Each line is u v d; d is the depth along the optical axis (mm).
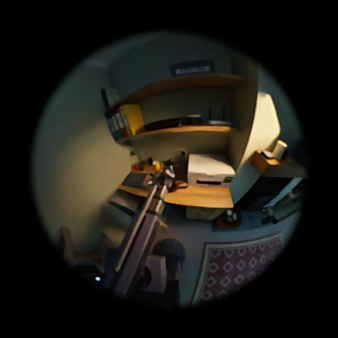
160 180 396
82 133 396
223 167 574
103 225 582
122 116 534
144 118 765
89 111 390
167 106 624
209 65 176
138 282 89
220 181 582
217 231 780
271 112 140
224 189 598
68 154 306
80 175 425
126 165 1016
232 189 666
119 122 582
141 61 288
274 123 163
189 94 493
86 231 367
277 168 200
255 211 737
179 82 330
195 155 789
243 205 788
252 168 433
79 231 298
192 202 585
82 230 331
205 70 212
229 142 635
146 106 659
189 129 507
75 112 268
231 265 333
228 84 262
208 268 416
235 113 419
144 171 1030
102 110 519
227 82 239
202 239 767
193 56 212
